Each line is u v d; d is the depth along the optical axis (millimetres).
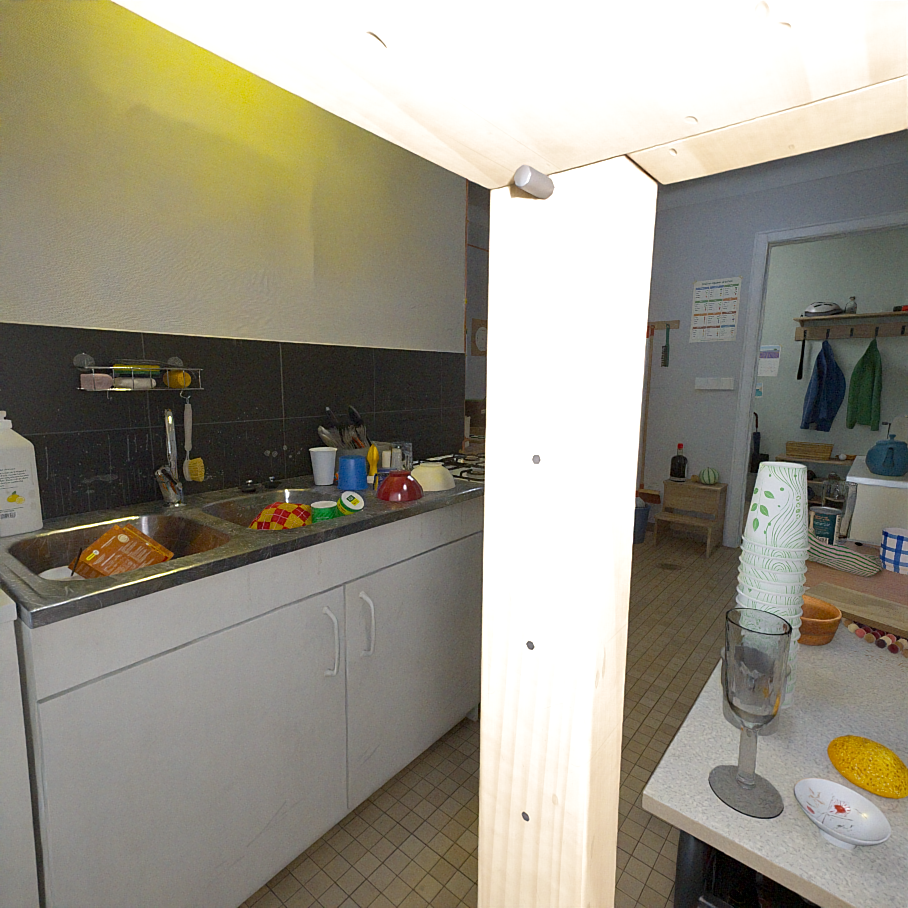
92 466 1348
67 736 875
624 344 159
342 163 1844
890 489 1861
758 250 3482
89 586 897
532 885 190
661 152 139
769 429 5309
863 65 102
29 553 1155
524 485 173
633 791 1570
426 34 92
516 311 167
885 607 998
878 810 538
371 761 1440
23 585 895
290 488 1647
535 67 101
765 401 5304
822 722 713
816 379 4869
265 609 1131
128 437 1403
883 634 937
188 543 1318
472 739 1773
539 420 167
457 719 1740
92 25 1277
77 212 1283
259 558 1089
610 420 157
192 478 1474
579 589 165
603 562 164
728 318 3639
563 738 175
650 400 4030
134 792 967
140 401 1416
